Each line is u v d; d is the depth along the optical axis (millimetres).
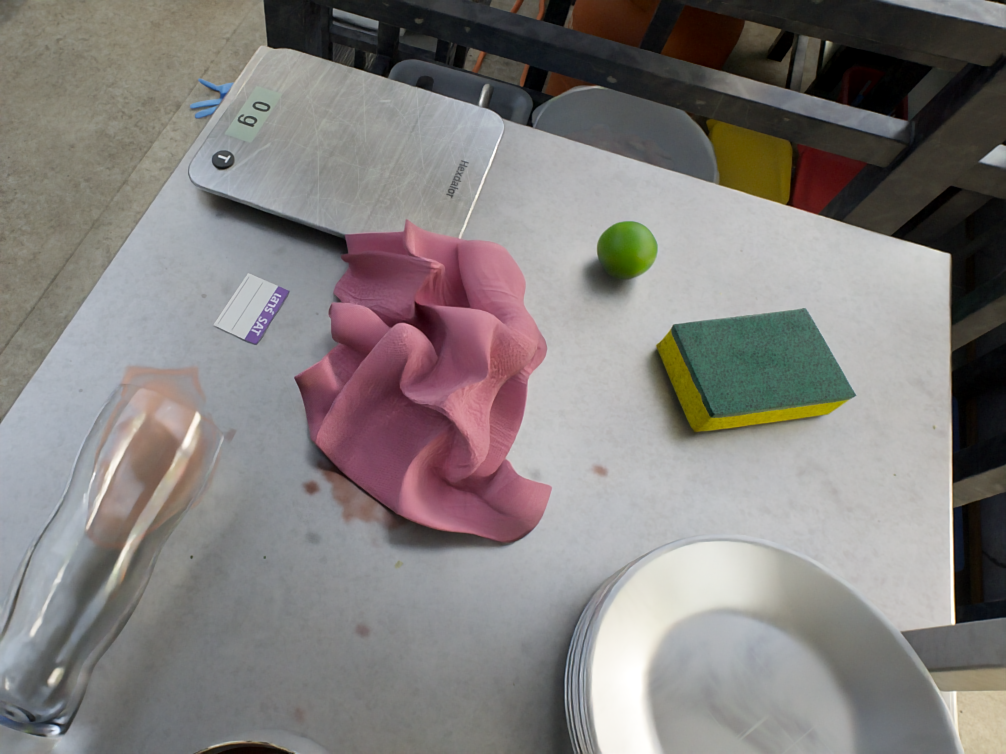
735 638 387
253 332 506
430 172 558
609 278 538
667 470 467
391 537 442
